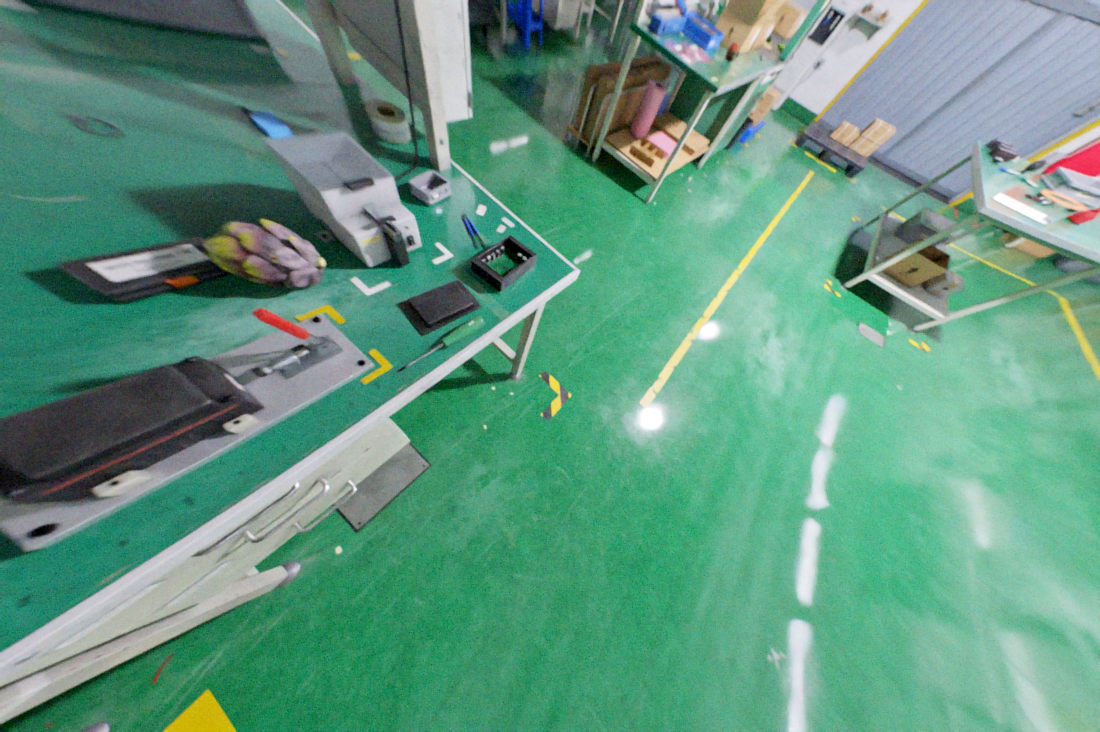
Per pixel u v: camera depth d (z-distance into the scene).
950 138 4.613
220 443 0.392
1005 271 3.930
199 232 0.525
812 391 2.004
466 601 0.992
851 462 1.793
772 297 2.422
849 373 2.210
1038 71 4.136
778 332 2.217
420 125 2.134
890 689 1.275
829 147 4.291
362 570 0.958
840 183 4.163
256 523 0.539
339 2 0.717
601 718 0.970
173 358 0.432
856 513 1.626
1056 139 4.258
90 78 0.606
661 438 1.497
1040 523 1.960
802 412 1.881
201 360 0.393
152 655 0.819
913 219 3.219
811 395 1.982
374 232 0.532
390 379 0.495
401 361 0.514
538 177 2.277
